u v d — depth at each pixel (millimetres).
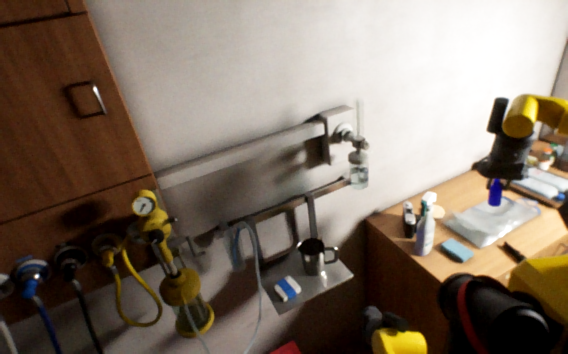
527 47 1480
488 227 1333
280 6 931
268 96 1032
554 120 823
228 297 1327
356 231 1504
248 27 917
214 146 1024
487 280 568
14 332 997
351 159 1083
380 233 1406
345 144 1174
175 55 867
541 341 465
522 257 1159
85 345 1127
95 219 857
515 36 1414
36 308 890
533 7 1386
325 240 1437
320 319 1677
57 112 721
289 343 1500
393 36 1140
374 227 1434
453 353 547
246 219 1139
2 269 809
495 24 1331
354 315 1803
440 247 1266
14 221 775
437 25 1204
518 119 791
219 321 1363
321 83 1095
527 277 576
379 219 1464
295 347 1480
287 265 1253
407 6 1114
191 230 1117
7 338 806
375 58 1147
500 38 1378
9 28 629
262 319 1477
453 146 1551
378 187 1441
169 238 964
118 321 1144
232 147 1043
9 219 769
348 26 1050
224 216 1152
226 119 1003
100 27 772
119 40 799
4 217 763
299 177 1224
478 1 1241
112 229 889
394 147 1378
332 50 1061
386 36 1128
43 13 641
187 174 970
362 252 1592
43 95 697
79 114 741
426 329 1332
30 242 811
